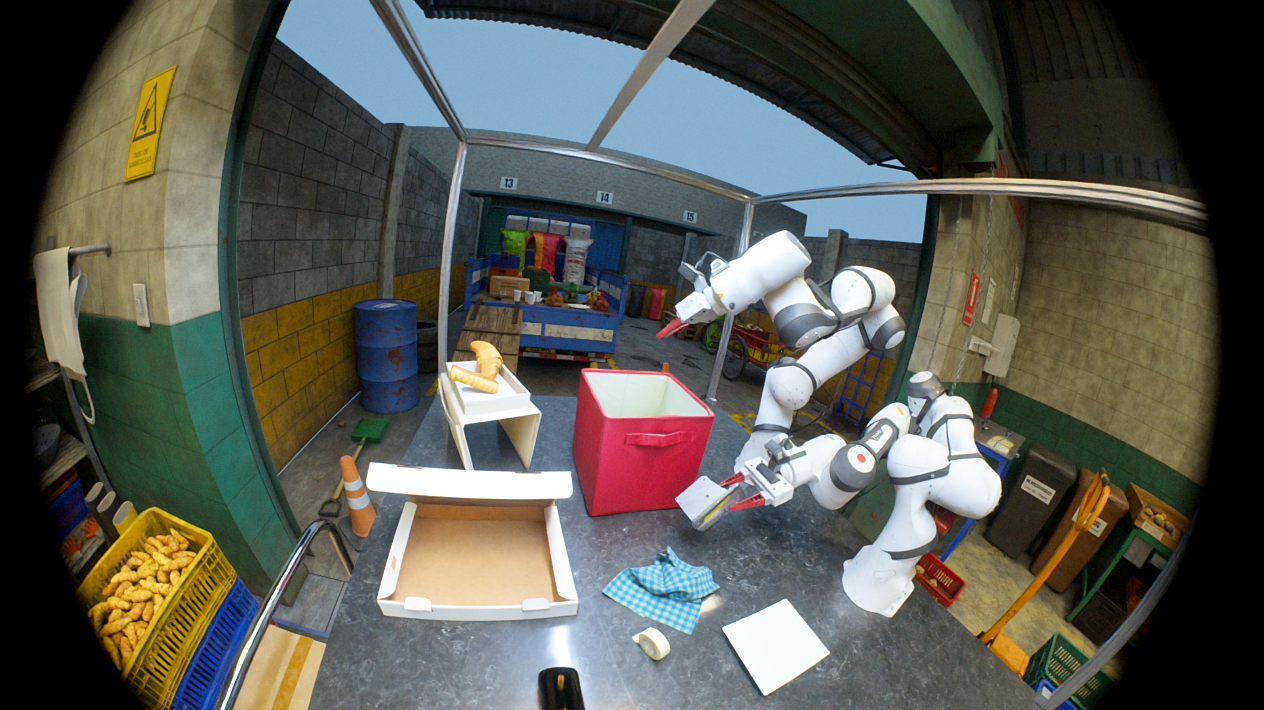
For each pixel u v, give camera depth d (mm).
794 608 466
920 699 203
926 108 846
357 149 1726
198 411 415
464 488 423
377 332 2032
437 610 355
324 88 1102
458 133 846
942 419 479
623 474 684
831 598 478
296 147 1079
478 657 322
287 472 1247
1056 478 881
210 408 464
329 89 1150
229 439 532
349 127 1525
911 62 648
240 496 537
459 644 333
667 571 535
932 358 1141
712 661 368
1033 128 1081
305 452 1466
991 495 297
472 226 6772
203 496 429
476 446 878
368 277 2409
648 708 286
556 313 3238
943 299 1167
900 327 620
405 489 386
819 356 795
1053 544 750
